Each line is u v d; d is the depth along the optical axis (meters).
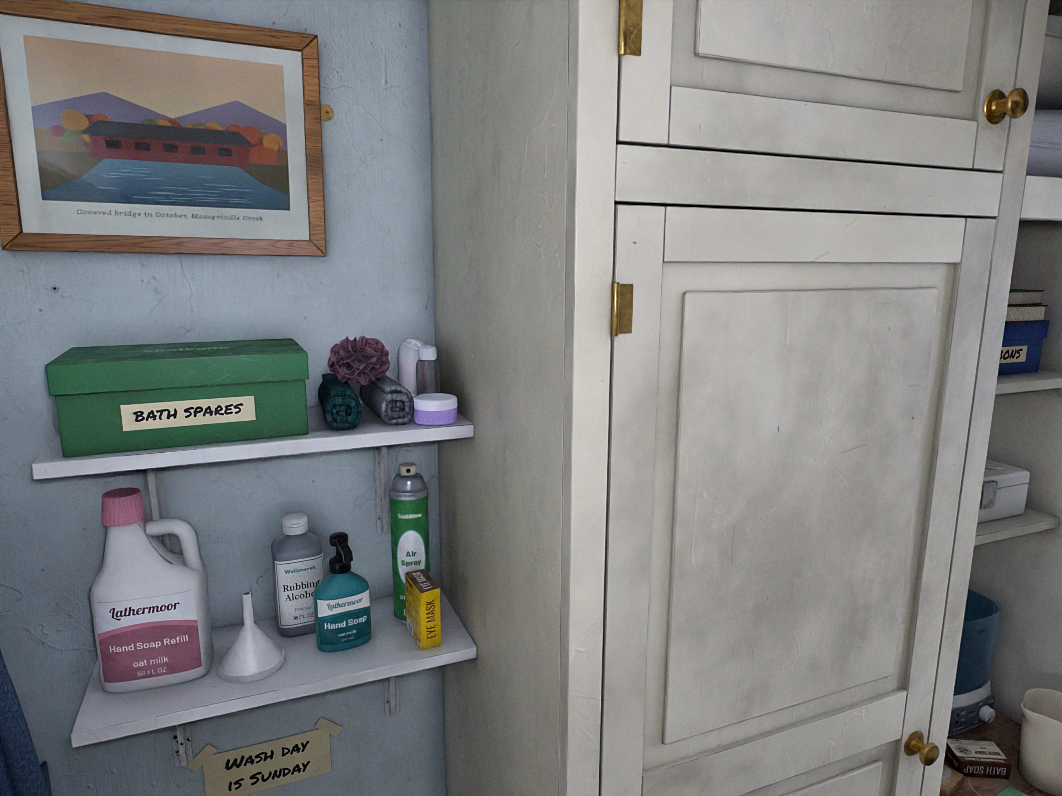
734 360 0.717
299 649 0.994
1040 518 1.348
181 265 0.945
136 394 0.789
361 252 1.033
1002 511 1.335
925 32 0.734
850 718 0.893
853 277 0.765
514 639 0.851
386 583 1.146
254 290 0.986
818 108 0.697
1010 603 1.455
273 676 0.930
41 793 0.861
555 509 0.706
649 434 0.691
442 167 0.990
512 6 0.713
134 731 0.842
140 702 0.874
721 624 0.778
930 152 0.766
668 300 0.679
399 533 1.038
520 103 0.713
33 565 0.943
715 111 0.652
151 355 0.819
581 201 0.617
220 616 1.052
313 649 0.994
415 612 1.002
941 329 0.834
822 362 0.764
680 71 0.638
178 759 1.066
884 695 0.919
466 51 0.857
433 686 1.216
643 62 0.615
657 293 0.664
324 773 1.164
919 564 0.898
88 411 0.772
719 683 0.794
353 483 1.094
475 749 1.054
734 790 0.834
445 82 0.947
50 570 0.952
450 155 0.950
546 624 0.751
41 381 0.908
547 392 0.703
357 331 1.052
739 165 0.674
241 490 1.030
